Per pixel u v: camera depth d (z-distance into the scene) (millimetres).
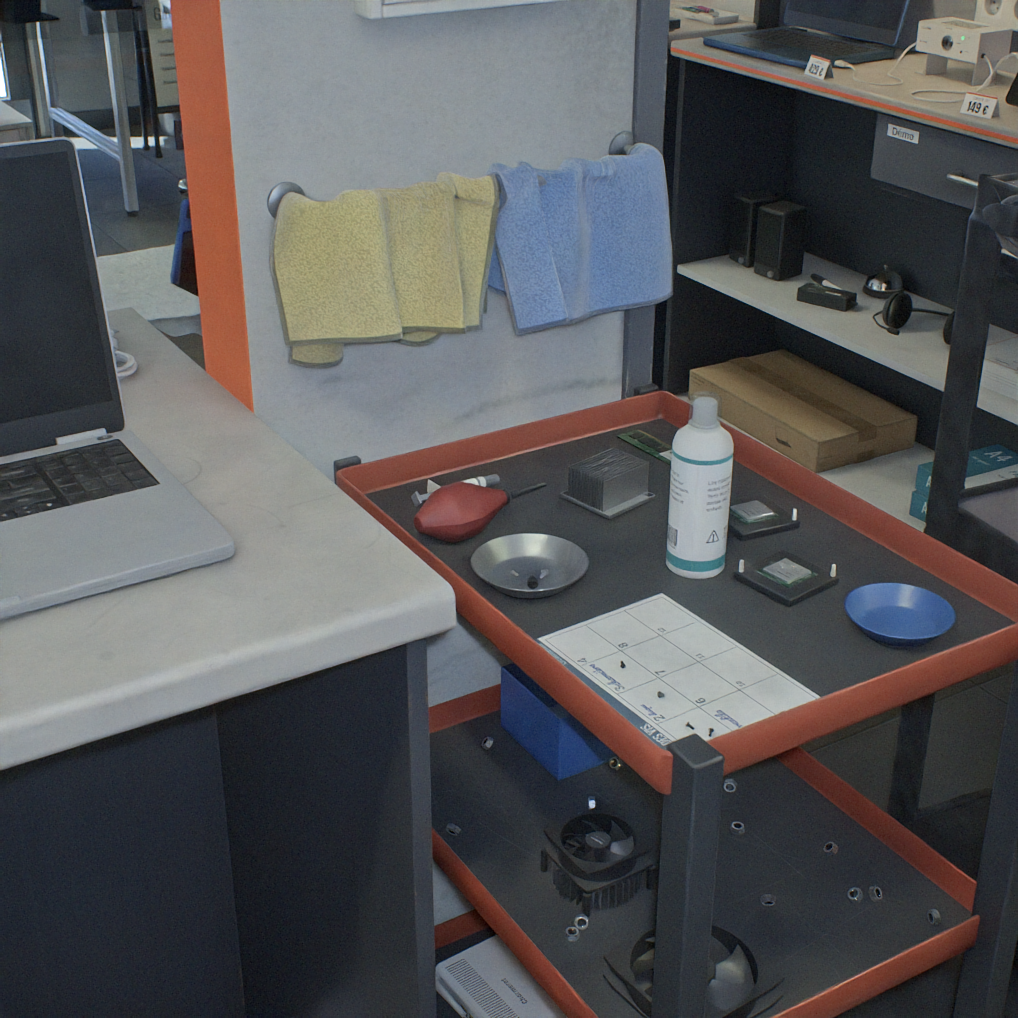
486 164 1513
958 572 1381
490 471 1602
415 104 1447
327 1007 1661
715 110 3312
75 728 1053
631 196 1527
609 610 1351
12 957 1757
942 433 1776
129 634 1123
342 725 1408
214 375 1557
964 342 1712
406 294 1440
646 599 1364
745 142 3390
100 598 1169
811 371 3511
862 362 3429
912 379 3307
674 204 3367
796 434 3225
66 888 1758
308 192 1426
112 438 1391
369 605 1159
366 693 1335
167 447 1413
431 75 1444
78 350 1379
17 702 1045
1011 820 1356
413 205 1411
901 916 1468
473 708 1756
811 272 3376
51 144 1328
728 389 3416
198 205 1477
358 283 1389
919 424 3321
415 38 1421
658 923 1186
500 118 1501
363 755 1378
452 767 1676
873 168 2812
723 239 3468
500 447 1626
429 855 1340
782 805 1618
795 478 1549
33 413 1370
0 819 1676
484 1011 1748
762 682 1246
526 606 1357
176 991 1906
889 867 1531
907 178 2745
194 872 1846
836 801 1618
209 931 1895
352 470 1539
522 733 1701
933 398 3267
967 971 1457
